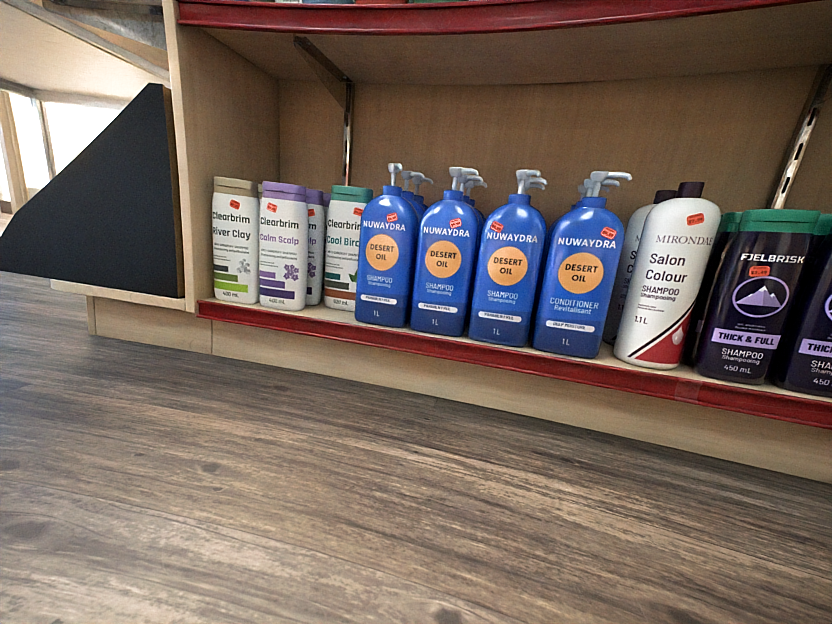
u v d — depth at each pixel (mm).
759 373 647
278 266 815
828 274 609
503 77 838
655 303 661
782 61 749
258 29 714
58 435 583
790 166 795
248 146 937
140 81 1805
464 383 777
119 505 462
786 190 801
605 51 712
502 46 709
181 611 355
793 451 669
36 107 2364
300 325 806
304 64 881
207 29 790
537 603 389
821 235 656
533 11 616
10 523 438
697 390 651
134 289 879
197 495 480
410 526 457
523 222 683
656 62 750
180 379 777
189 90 780
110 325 964
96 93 2182
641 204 869
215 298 883
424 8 649
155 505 463
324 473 531
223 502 471
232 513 456
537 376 740
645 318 671
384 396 775
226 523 442
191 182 802
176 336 927
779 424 666
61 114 3547
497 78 844
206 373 812
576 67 776
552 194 905
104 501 467
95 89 2099
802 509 593
